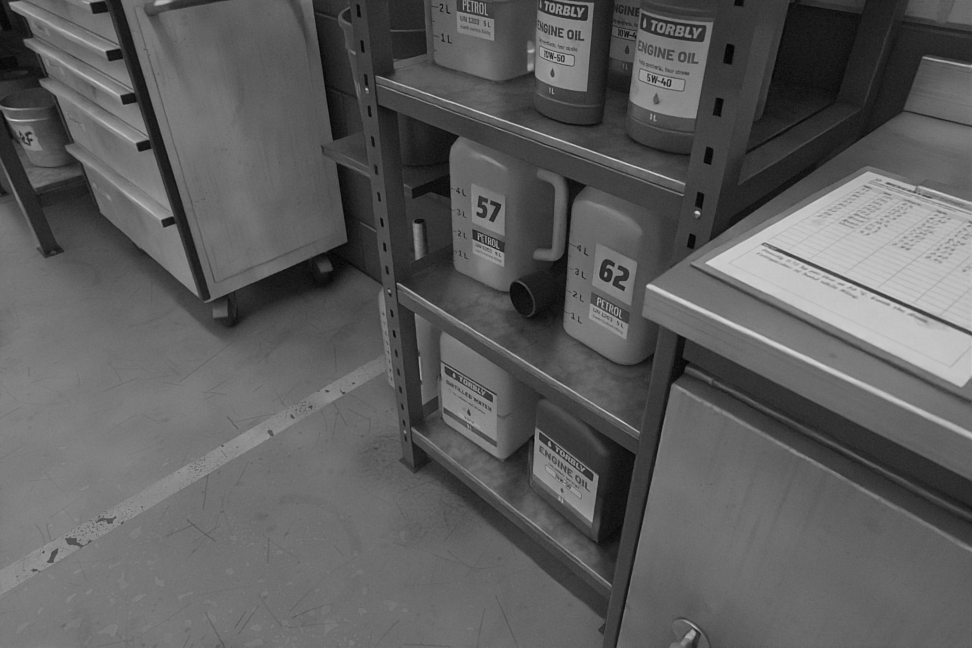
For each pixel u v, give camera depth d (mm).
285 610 1306
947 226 644
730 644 733
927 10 866
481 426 1405
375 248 2143
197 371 1869
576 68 829
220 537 1439
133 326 2036
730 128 665
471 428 1436
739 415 596
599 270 1016
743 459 606
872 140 827
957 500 518
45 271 2285
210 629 1276
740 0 644
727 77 646
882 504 524
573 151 825
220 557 1400
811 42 981
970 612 509
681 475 674
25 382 1837
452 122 961
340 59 1837
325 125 1879
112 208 2129
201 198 1711
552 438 1221
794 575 622
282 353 1930
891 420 470
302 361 1901
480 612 1300
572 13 796
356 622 1285
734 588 689
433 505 1502
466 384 1371
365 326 2030
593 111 858
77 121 1981
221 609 1308
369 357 1914
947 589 515
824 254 605
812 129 858
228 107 1661
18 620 1292
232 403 1767
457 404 1431
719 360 600
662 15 727
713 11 698
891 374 483
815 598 616
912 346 500
